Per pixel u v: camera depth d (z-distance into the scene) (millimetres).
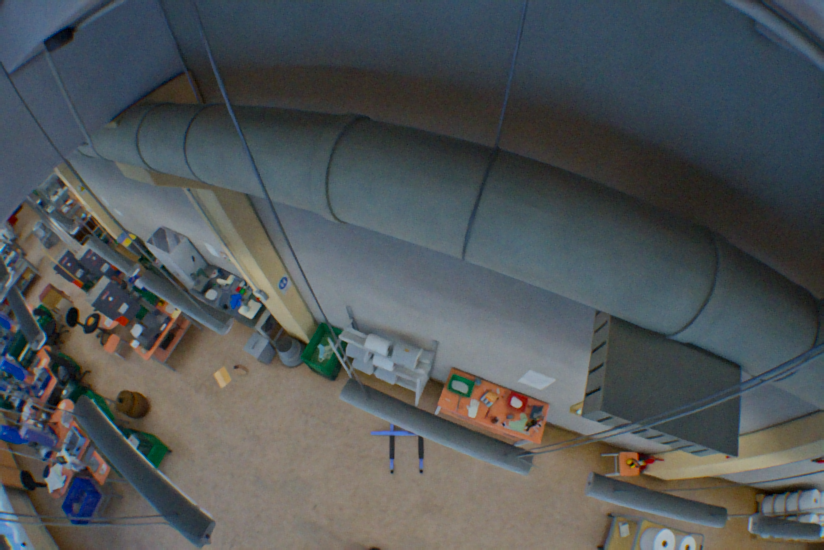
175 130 1048
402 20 936
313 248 2700
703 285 649
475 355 3149
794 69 410
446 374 4017
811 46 114
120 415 3964
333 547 3273
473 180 785
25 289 5338
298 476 3731
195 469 3668
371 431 4075
